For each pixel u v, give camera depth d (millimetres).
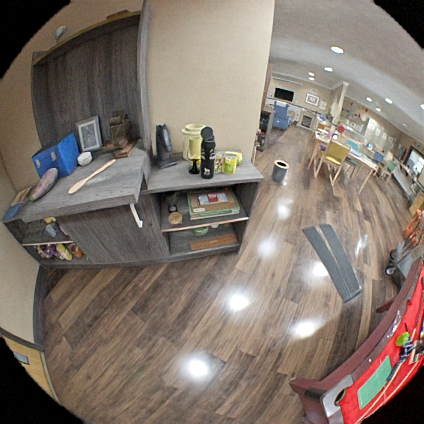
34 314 447
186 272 1351
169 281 1267
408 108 1099
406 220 2213
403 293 461
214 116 954
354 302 1095
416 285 401
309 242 1687
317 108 5757
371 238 1758
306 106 5998
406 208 2663
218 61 686
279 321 1059
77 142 716
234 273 1385
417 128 1518
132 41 428
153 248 1117
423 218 778
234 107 938
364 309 1005
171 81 714
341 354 710
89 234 834
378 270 1339
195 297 1191
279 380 653
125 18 234
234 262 1469
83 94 528
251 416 386
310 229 1830
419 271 473
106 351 666
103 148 741
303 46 1514
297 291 1260
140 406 349
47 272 942
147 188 750
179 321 1023
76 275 1080
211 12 409
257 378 689
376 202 2542
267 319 1077
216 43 591
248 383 657
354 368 233
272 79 5940
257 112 997
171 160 939
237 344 919
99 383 381
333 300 1155
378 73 921
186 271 1358
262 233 1748
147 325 948
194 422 322
